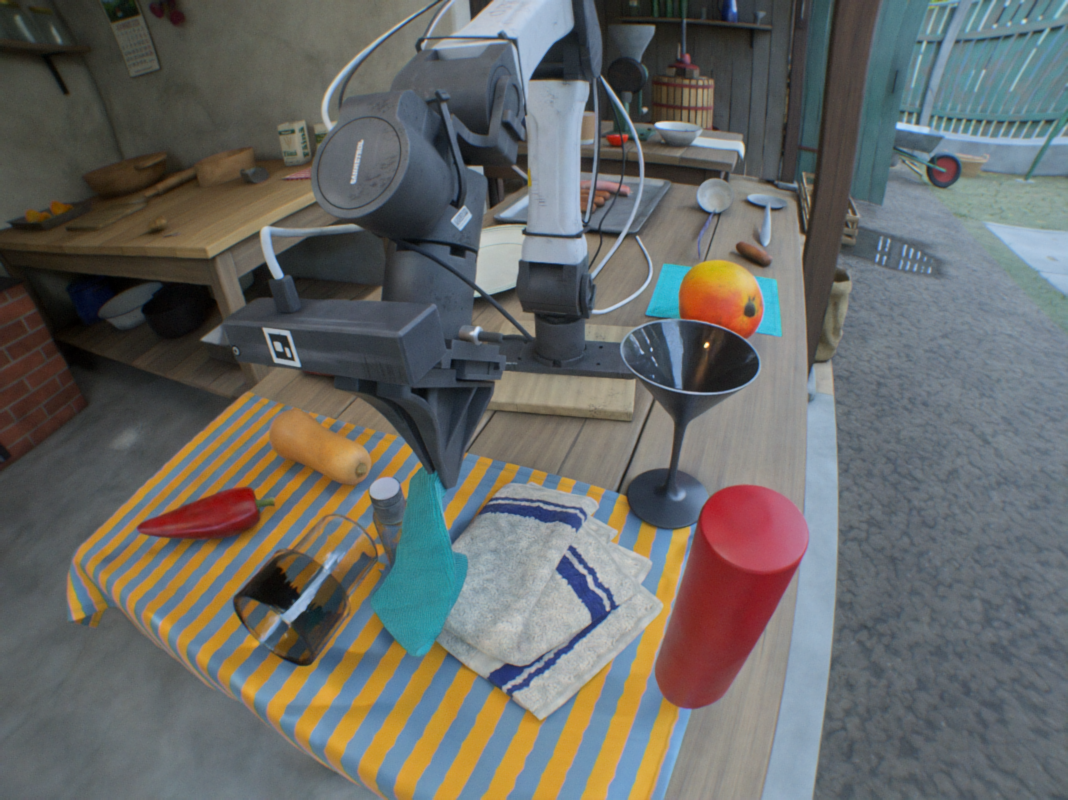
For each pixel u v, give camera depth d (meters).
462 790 0.324
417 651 0.382
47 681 1.076
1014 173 5.217
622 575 0.447
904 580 1.215
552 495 0.513
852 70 1.178
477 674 0.400
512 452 0.602
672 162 1.725
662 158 1.731
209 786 0.907
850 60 1.165
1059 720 0.894
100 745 0.960
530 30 0.360
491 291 0.857
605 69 4.044
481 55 0.301
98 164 2.437
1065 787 0.817
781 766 0.905
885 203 3.869
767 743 0.332
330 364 0.246
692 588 0.258
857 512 1.422
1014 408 1.717
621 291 0.894
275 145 2.110
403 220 0.264
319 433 0.565
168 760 0.943
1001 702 0.924
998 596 1.120
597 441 0.608
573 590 0.432
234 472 0.595
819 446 1.652
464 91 0.292
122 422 1.980
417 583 0.377
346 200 0.245
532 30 0.364
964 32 4.731
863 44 1.127
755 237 1.084
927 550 1.276
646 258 1.001
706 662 0.278
